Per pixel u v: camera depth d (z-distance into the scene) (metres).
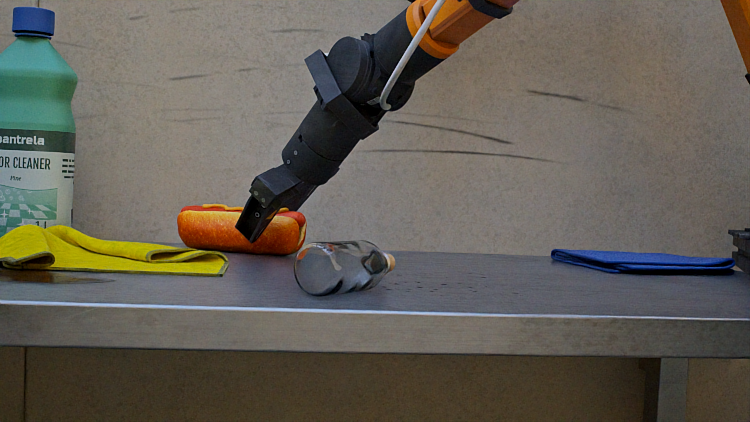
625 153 1.150
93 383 1.053
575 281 0.819
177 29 1.054
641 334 0.604
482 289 0.720
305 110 1.082
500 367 1.134
